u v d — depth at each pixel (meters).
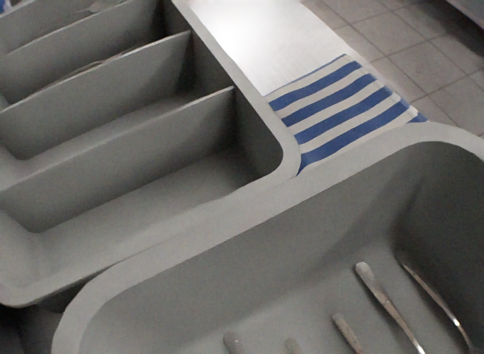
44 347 0.388
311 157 0.484
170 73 0.547
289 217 0.312
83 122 0.536
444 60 1.884
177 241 0.296
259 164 0.464
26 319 0.407
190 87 0.581
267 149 0.424
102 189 0.463
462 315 0.371
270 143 0.410
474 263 0.358
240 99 0.442
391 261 0.414
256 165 0.475
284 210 0.304
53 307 0.379
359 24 2.073
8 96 0.578
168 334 0.349
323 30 0.640
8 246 0.382
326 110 0.532
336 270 0.412
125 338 0.307
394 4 2.173
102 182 0.455
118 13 0.573
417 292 0.392
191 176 0.495
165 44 0.508
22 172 0.515
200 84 0.567
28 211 0.430
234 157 0.505
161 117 0.429
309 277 0.402
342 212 0.347
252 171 0.486
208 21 0.676
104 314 0.276
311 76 0.572
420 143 0.330
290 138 0.392
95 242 0.454
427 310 0.380
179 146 0.472
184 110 0.434
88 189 0.452
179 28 0.560
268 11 0.680
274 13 0.676
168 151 0.469
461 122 1.654
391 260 0.415
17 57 0.540
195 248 0.292
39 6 0.614
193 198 0.477
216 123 0.472
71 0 0.636
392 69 1.862
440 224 0.388
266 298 0.390
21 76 0.566
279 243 0.330
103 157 0.428
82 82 0.490
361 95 0.542
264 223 0.301
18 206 0.416
